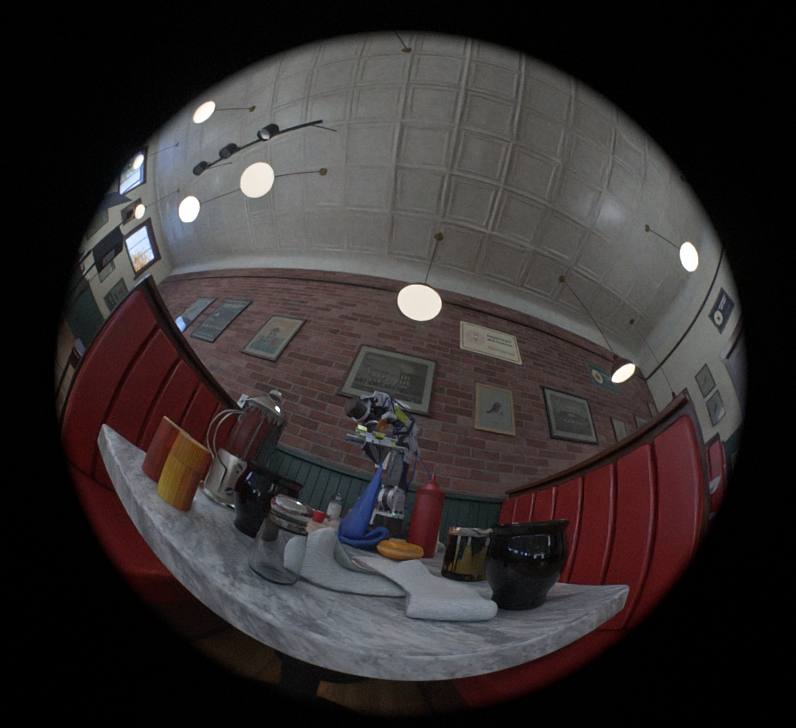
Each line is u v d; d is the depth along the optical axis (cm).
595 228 140.8
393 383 155.3
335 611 8.1
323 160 155.4
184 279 259.5
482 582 19.8
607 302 205.1
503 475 119.8
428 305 115.8
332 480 108.7
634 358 238.6
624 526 24.1
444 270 254.6
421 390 154.0
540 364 190.1
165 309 38.9
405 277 260.6
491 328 214.9
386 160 154.0
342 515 97.0
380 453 59.4
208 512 15.5
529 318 243.3
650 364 204.5
